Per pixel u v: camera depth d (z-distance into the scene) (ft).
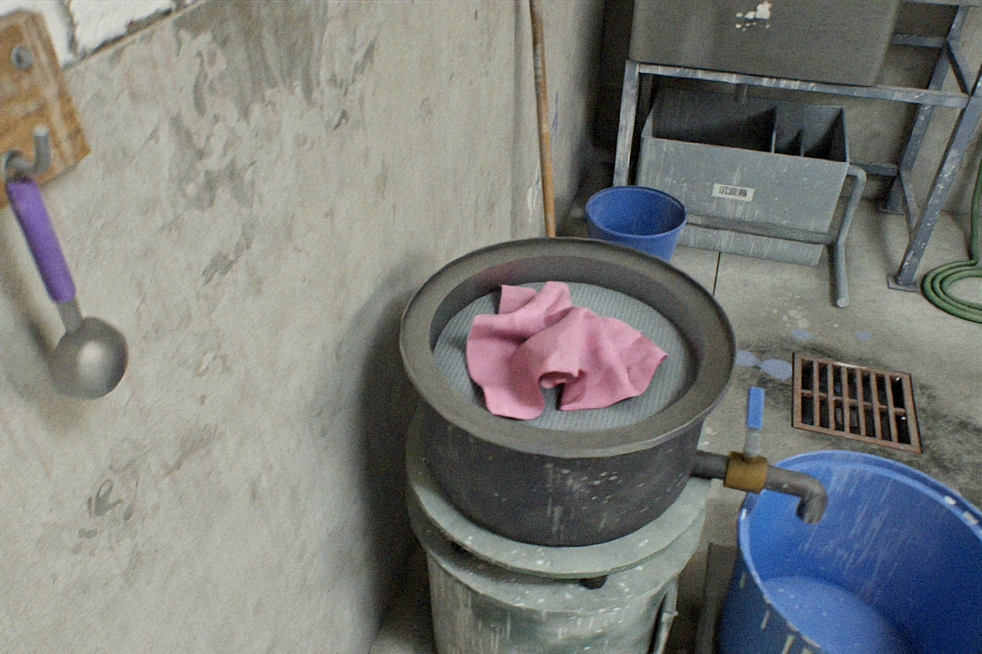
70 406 2.026
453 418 3.015
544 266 3.957
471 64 4.617
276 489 3.230
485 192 5.425
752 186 7.776
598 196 7.623
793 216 7.836
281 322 3.009
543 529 3.294
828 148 8.666
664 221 7.700
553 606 3.484
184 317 2.418
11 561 1.932
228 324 2.660
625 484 3.151
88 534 2.183
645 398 3.340
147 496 2.408
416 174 4.092
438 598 4.217
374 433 4.212
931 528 4.090
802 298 7.694
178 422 2.490
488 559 3.384
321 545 3.799
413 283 4.361
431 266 4.606
